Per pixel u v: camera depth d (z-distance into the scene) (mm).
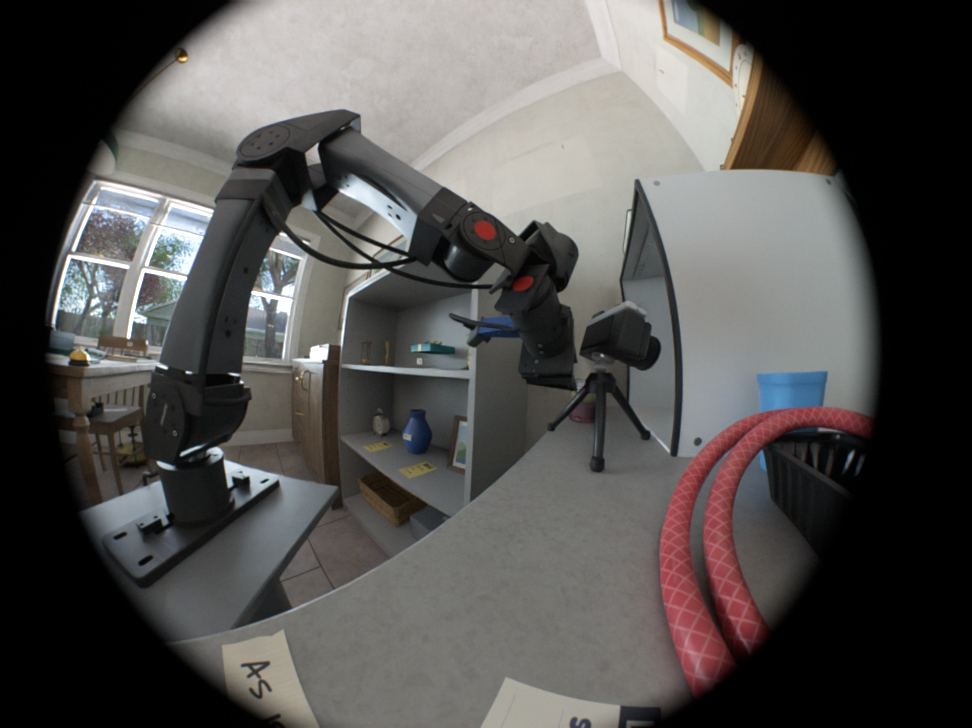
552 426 316
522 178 823
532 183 788
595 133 589
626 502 109
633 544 70
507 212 862
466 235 160
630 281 502
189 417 78
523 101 818
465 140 1138
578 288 651
